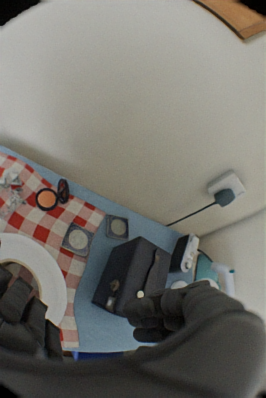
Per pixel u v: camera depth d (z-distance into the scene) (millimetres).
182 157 306
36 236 200
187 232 621
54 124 247
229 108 188
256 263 369
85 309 193
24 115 212
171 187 393
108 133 272
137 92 196
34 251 149
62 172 375
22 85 146
